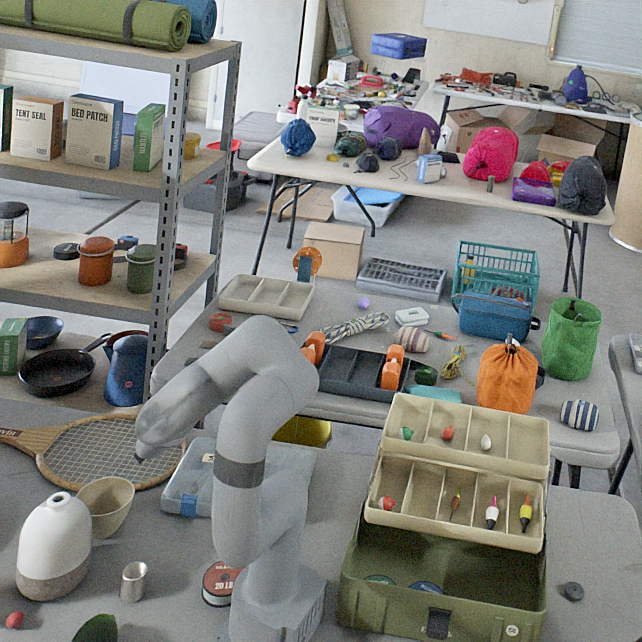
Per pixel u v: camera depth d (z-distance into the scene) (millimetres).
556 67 6844
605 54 6855
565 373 2100
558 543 1519
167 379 1851
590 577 1447
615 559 1500
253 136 5271
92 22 1950
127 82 6554
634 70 6928
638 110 6325
